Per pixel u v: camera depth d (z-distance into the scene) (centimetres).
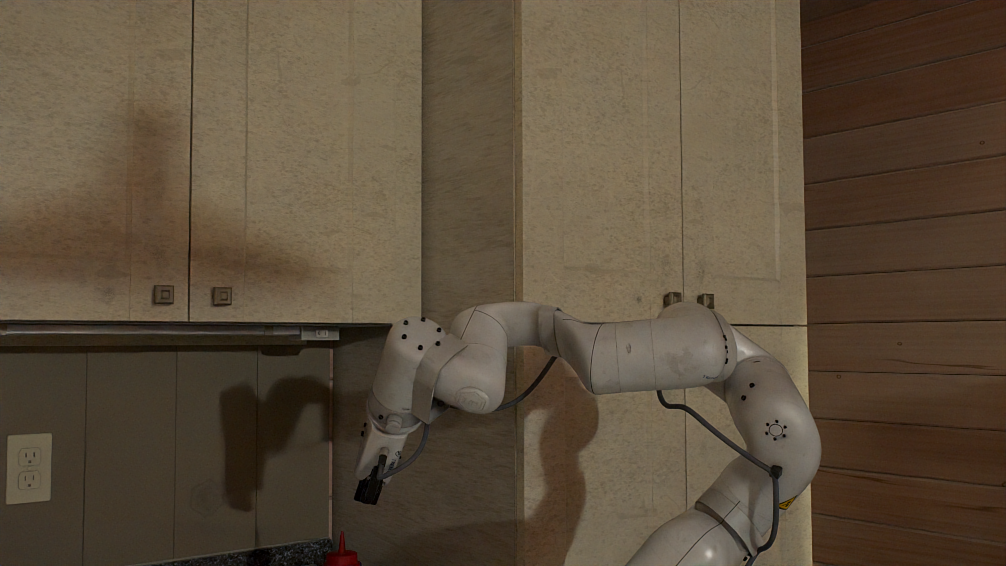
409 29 179.1
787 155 201.1
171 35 149.7
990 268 214.7
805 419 109.7
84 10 142.6
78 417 171.1
